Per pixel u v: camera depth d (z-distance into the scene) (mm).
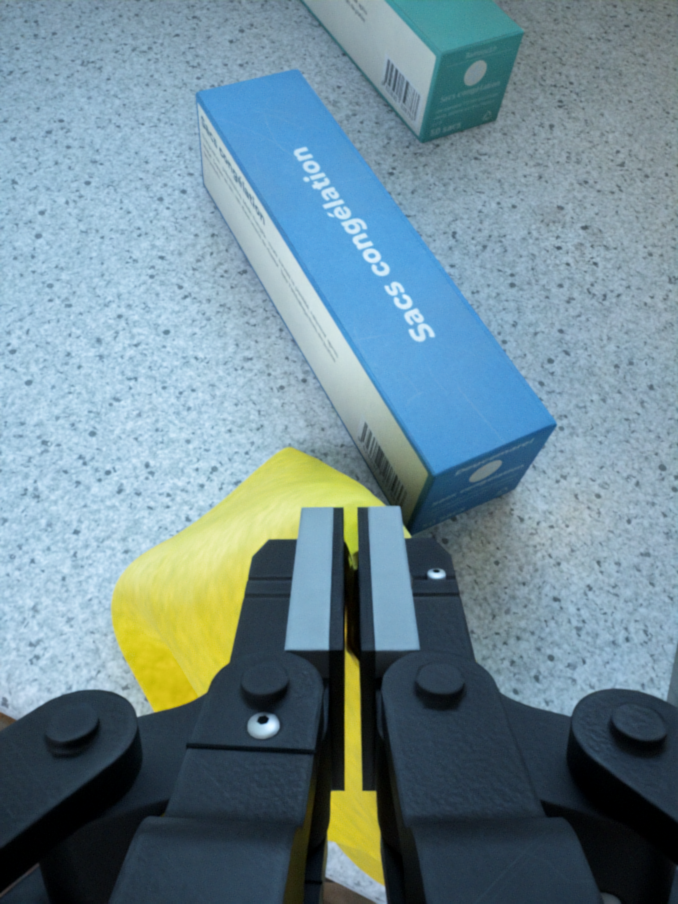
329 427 317
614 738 71
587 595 290
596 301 366
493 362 276
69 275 346
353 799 177
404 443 264
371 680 86
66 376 319
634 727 70
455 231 382
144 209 371
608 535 303
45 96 406
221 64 433
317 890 78
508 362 277
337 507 116
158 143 395
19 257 349
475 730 72
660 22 492
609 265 379
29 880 80
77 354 325
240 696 77
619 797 67
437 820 63
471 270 369
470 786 66
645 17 494
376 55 418
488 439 259
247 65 434
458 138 418
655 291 373
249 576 106
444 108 399
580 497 311
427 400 265
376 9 401
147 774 74
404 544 105
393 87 415
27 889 79
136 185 379
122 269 351
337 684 87
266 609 98
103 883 73
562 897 52
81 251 354
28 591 272
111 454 302
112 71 421
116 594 263
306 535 108
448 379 270
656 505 312
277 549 112
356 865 221
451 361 274
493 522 302
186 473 301
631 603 290
